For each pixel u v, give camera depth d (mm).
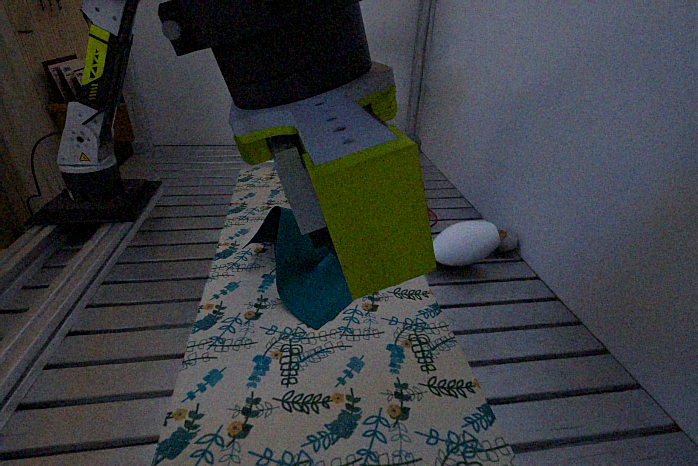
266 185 961
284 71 119
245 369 469
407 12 1108
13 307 551
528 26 663
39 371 453
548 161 626
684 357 416
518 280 663
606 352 788
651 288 452
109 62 608
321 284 610
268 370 469
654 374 452
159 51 1071
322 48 118
